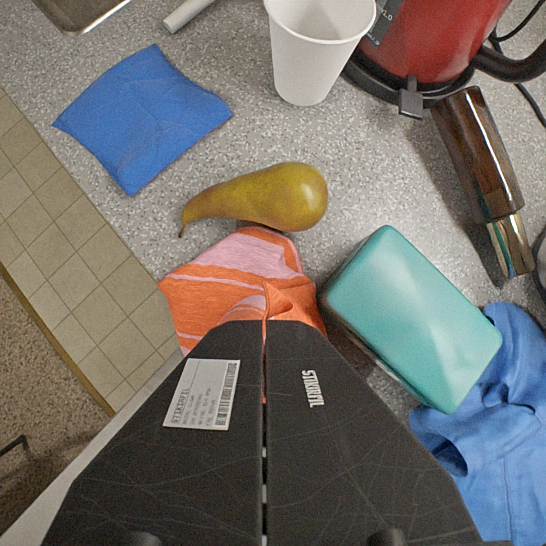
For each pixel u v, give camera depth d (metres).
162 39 0.358
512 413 0.282
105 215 0.332
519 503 0.302
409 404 0.327
